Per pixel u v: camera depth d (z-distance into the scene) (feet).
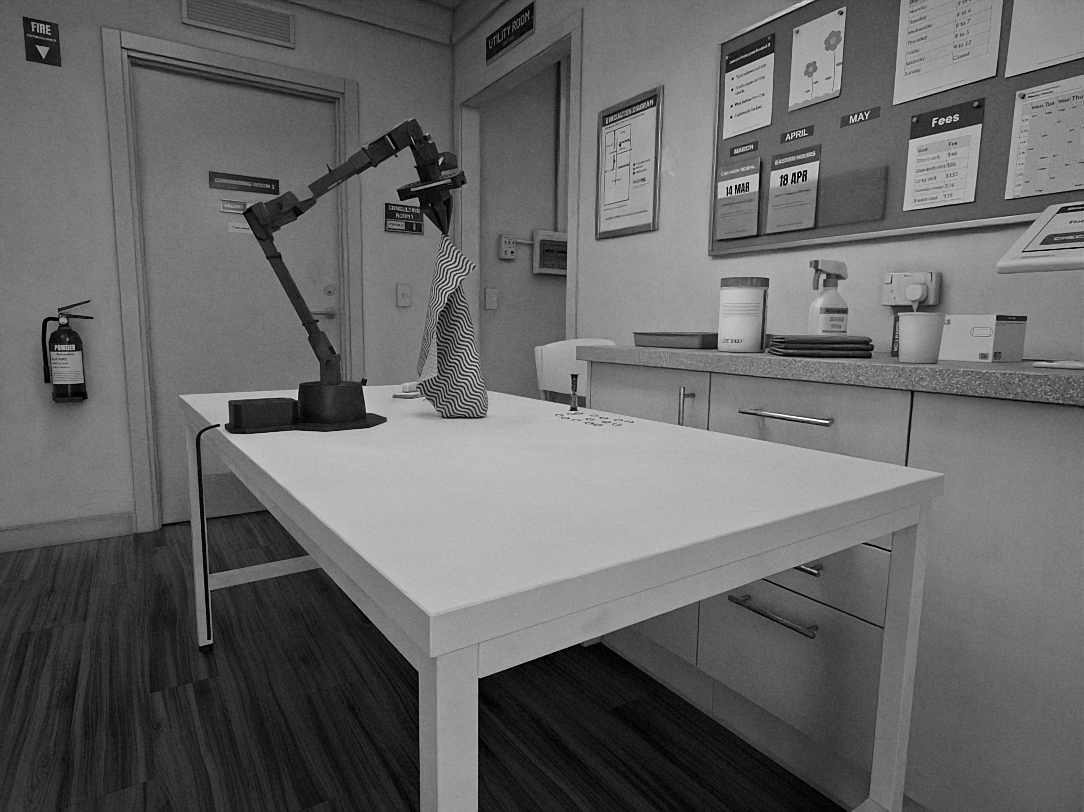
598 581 1.797
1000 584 3.143
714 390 4.617
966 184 4.455
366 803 4.157
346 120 10.218
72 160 8.445
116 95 8.575
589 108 8.019
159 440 9.531
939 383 3.204
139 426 9.169
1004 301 4.349
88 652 5.989
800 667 4.143
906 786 3.600
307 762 4.536
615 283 7.794
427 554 1.884
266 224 3.908
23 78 8.084
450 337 4.607
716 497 2.557
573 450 3.474
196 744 4.712
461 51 10.845
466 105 10.963
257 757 4.581
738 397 4.438
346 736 4.826
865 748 3.795
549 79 12.193
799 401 4.032
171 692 5.365
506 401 5.630
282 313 10.258
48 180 8.335
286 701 5.260
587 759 4.607
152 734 4.819
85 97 8.441
